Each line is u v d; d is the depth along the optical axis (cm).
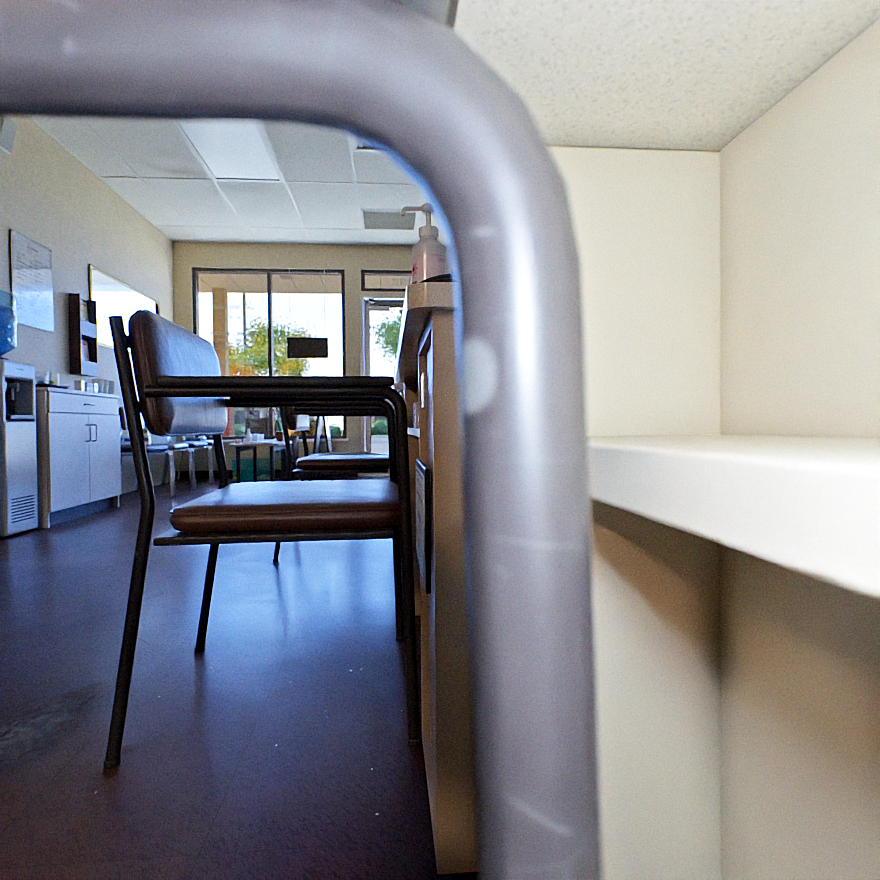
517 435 9.7
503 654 9.9
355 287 694.6
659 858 30.2
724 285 29.5
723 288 29.6
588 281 29.3
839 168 21.9
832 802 22.6
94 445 409.4
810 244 23.5
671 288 29.7
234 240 675.1
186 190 531.5
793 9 19.7
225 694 131.2
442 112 9.5
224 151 457.3
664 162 29.6
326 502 111.8
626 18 20.1
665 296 29.7
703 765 30.3
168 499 492.7
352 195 547.3
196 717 120.9
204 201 557.2
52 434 358.1
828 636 22.8
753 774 27.6
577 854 9.9
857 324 21.2
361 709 123.7
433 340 70.3
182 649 158.2
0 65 9.4
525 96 24.8
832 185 22.3
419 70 9.4
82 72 9.5
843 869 22.1
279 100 10.0
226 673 142.5
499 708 10.0
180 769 102.6
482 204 9.7
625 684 29.9
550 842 9.8
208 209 577.6
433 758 92.4
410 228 639.1
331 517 109.3
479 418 10.0
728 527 10.4
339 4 9.3
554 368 9.7
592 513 29.6
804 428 23.9
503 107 9.6
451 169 9.8
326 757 105.8
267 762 104.4
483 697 10.3
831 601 22.6
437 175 10.0
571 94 24.7
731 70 23.1
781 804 25.6
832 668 22.6
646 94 24.7
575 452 9.9
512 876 9.9
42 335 417.7
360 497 115.9
